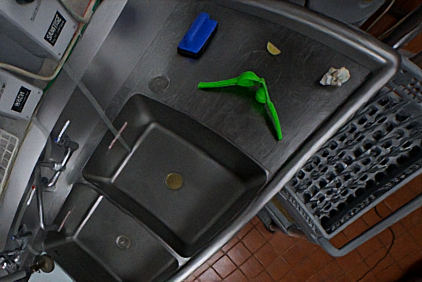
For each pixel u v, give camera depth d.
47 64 0.337
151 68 0.405
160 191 0.865
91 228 1.177
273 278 1.044
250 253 1.105
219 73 0.312
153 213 0.926
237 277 1.222
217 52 0.279
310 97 0.213
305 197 0.388
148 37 0.328
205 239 0.654
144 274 1.094
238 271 1.203
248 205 0.449
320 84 0.184
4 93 0.290
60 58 0.275
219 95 0.349
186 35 0.265
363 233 0.276
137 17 0.256
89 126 0.610
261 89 0.255
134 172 0.894
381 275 0.518
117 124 0.611
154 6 0.237
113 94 0.514
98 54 0.332
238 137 0.385
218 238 0.536
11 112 0.347
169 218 0.894
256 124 0.333
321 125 0.228
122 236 1.091
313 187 0.358
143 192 0.914
